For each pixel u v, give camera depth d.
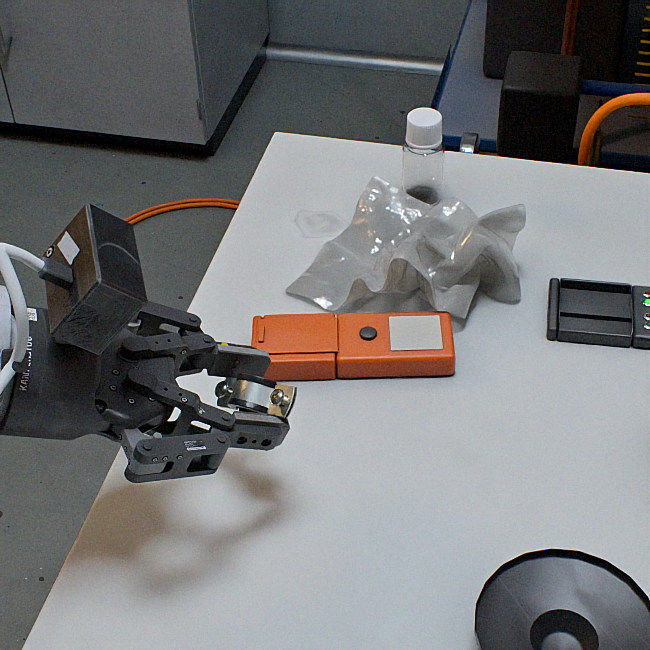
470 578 0.714
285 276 0.931
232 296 0.915
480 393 0.828
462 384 0.836
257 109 2.690
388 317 0.860
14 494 1.872
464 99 1.618
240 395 0.707
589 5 1.540
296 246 0.958
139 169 2.529
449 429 0.804
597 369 0.842
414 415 0.815
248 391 0.706
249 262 0.945
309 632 0.690
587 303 0.890
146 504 0.765
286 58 2.850
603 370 0.841
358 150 1.057
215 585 0.717
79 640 0.691
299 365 0.832
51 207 2.438
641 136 1.537
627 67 1.666
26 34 2.378
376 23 2.749
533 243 0.950
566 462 0.779
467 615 0.695
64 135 2.618
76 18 2.321
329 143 1.067
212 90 2.450
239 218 0.989
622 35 1.564
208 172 2.512
